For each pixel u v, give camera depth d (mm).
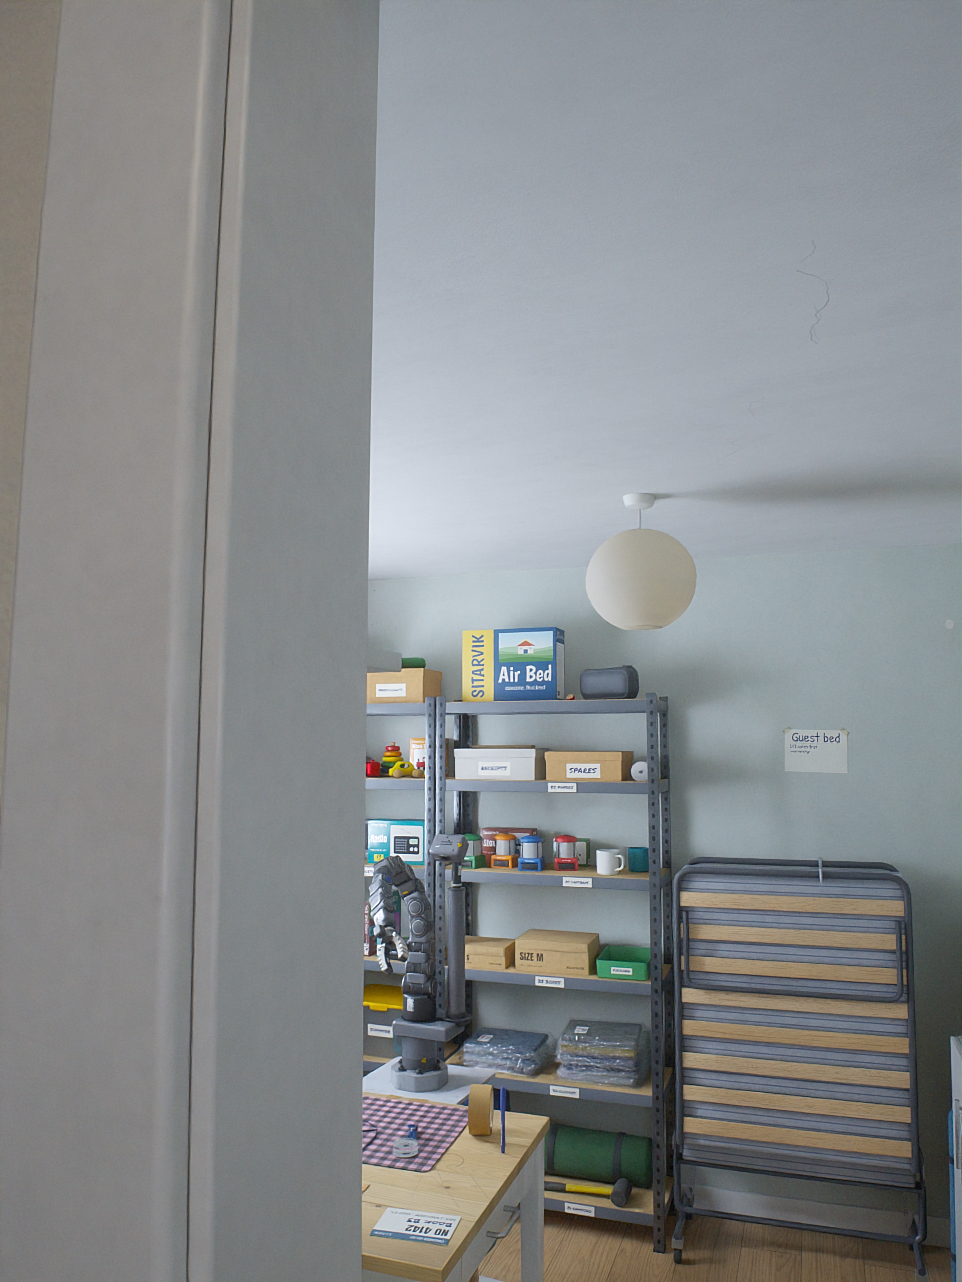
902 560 3184
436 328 1504
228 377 294
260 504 306
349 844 355
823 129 999
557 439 2063
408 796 3701
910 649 3143
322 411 348
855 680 3192
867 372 1675
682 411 1885
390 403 1841
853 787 3156
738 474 2331
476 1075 2703
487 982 3508
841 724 3192
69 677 285
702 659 3376
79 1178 263
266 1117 293
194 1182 267
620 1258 2873
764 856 3228
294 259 332
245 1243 278
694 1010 2939
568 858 3257
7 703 293
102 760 277
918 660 3131
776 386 1747
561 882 3148
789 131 1004
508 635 3392
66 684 285
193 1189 266
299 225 336
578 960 3138
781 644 3289
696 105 964
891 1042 2724
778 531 2966
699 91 942
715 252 1264
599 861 3164
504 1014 3473
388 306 1426
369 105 397
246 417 300
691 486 2443
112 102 307
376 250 1261
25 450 302
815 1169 2845
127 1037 263
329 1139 330
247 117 306
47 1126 269
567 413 1899
